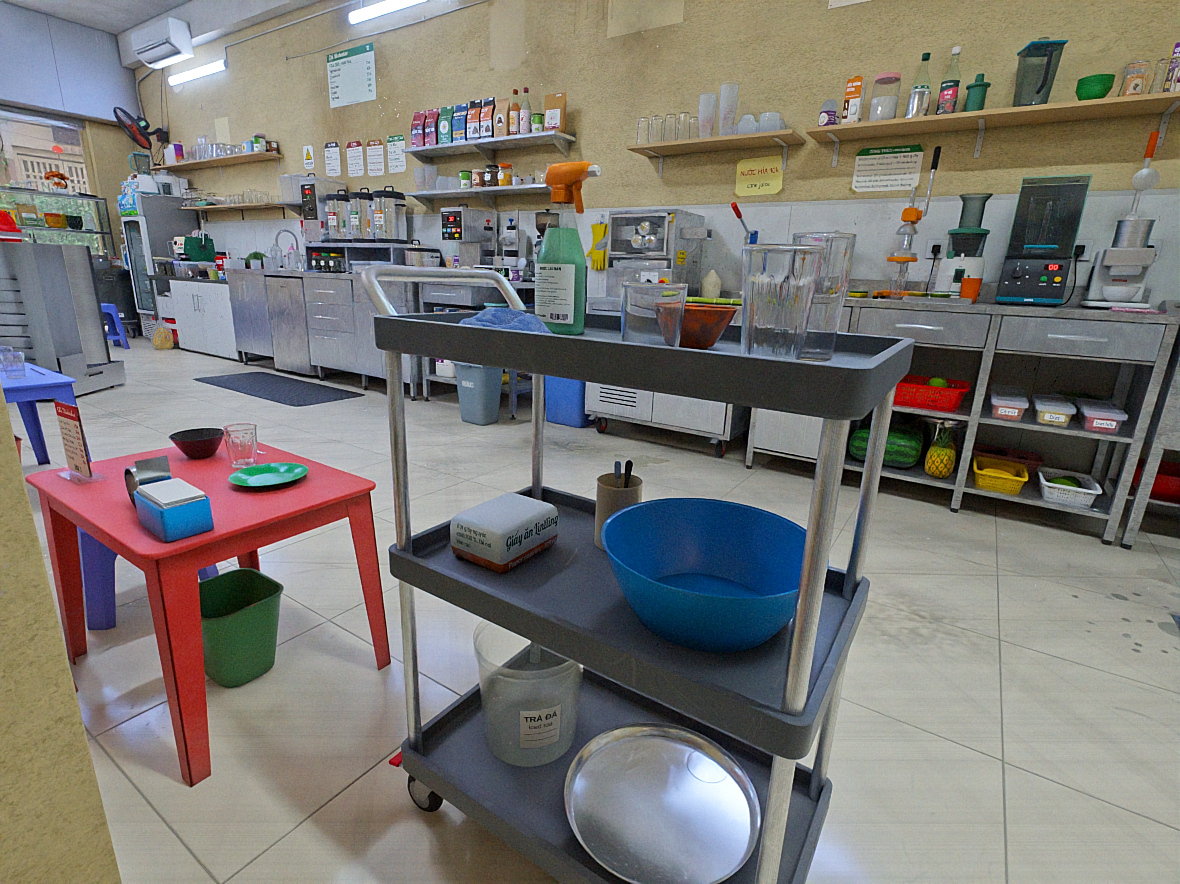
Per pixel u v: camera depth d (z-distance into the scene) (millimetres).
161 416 3505
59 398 2186
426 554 910
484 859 938
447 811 1018
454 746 1001
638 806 897
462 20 4054
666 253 3300
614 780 942
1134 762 1183
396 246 4496
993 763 1167
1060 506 2262
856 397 463
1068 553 2125
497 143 3908
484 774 947
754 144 3087
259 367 5276
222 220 6325
